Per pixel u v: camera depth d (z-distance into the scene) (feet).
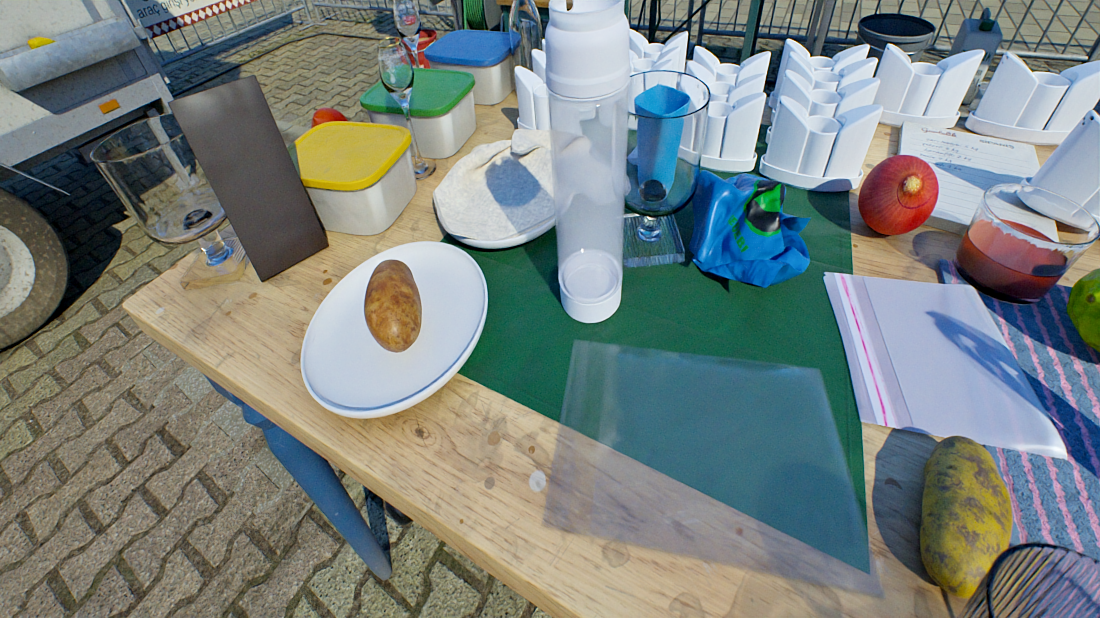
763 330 1.345
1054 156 1.449
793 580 0.913
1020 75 1.801
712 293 1.466
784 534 0.971
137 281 6.278
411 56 9.894
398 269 1.381
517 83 2.210
